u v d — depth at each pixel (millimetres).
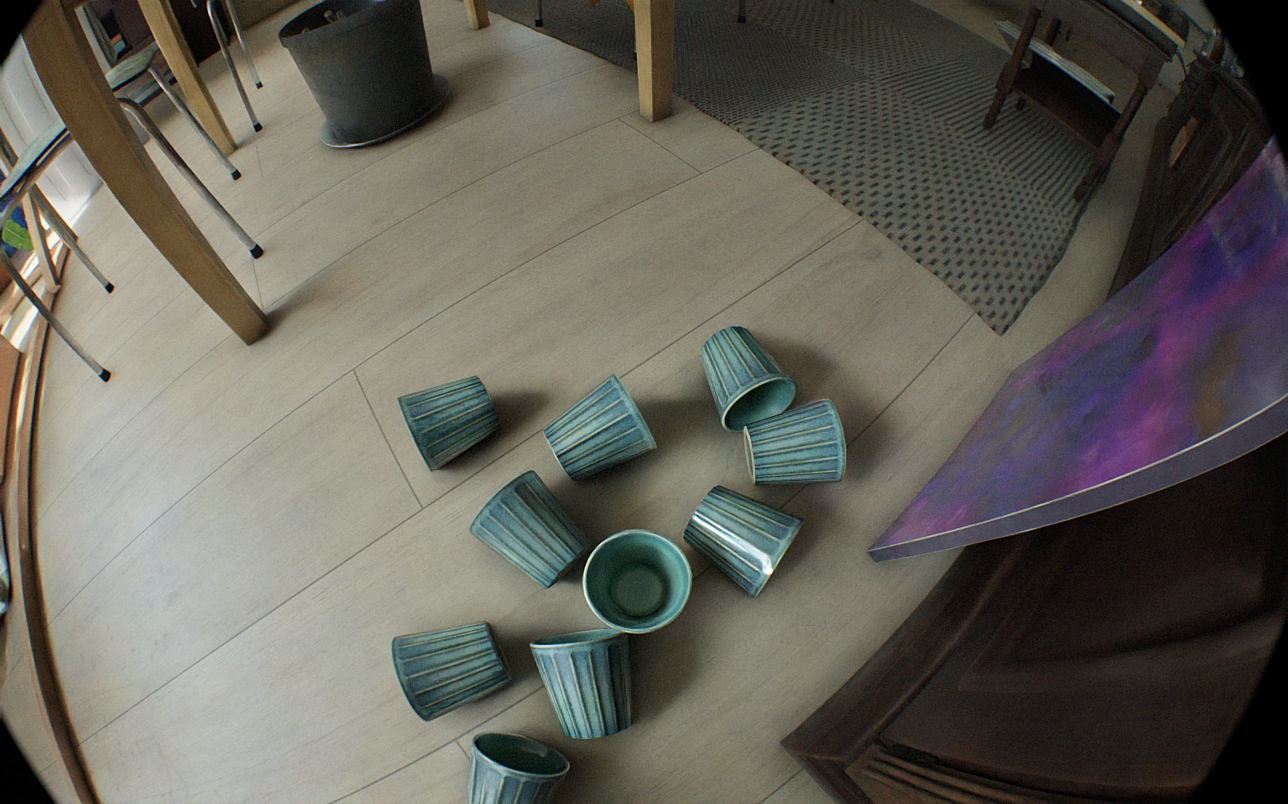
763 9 1266
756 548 440
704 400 609
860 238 740
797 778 395
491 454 584
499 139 897
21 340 779
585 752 422
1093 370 334
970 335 646
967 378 611
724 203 779
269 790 370
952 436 571
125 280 815
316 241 788
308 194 865
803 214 766
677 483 561
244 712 417
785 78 1001
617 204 782
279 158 962
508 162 855
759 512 464
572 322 670
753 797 389
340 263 753
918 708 306
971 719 233
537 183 818
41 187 868
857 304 675
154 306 754
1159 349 231
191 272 523
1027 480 307
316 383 640
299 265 761
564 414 533
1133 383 244
